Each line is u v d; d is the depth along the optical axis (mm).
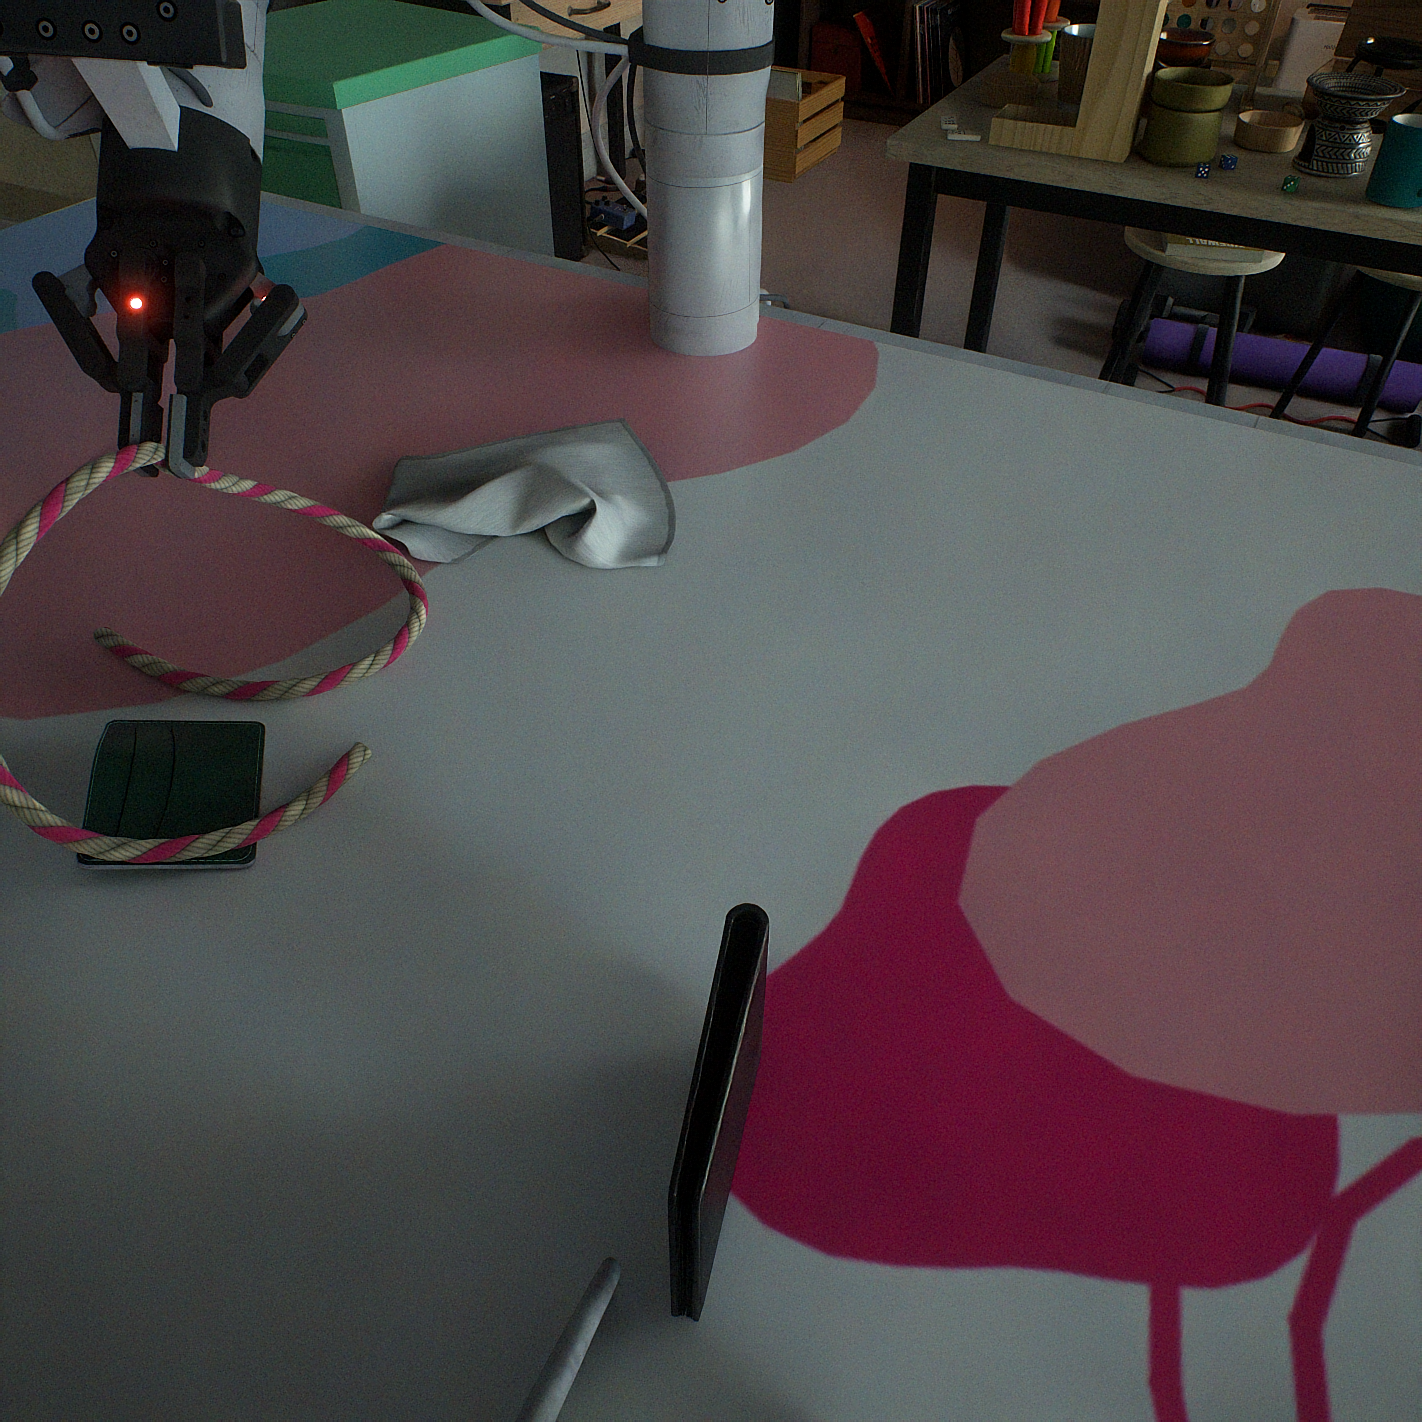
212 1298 401
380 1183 432
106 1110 452
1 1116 450
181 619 687
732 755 606
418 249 1135
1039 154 1668
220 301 580
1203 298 3039
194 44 476
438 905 530
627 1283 406
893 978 503
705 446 850
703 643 676
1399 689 653
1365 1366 389
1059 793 588
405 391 909
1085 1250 416
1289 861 556
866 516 781
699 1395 380
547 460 805
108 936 514
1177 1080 468
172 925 519
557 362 951
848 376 939
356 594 708
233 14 487
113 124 564
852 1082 465
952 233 3531
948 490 808
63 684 642
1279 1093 464
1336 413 2681
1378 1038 484
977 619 697
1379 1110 459
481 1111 454
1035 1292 405
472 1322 396
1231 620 699
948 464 835
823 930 522
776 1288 405
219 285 580
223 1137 445
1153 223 1653
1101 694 646
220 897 532
